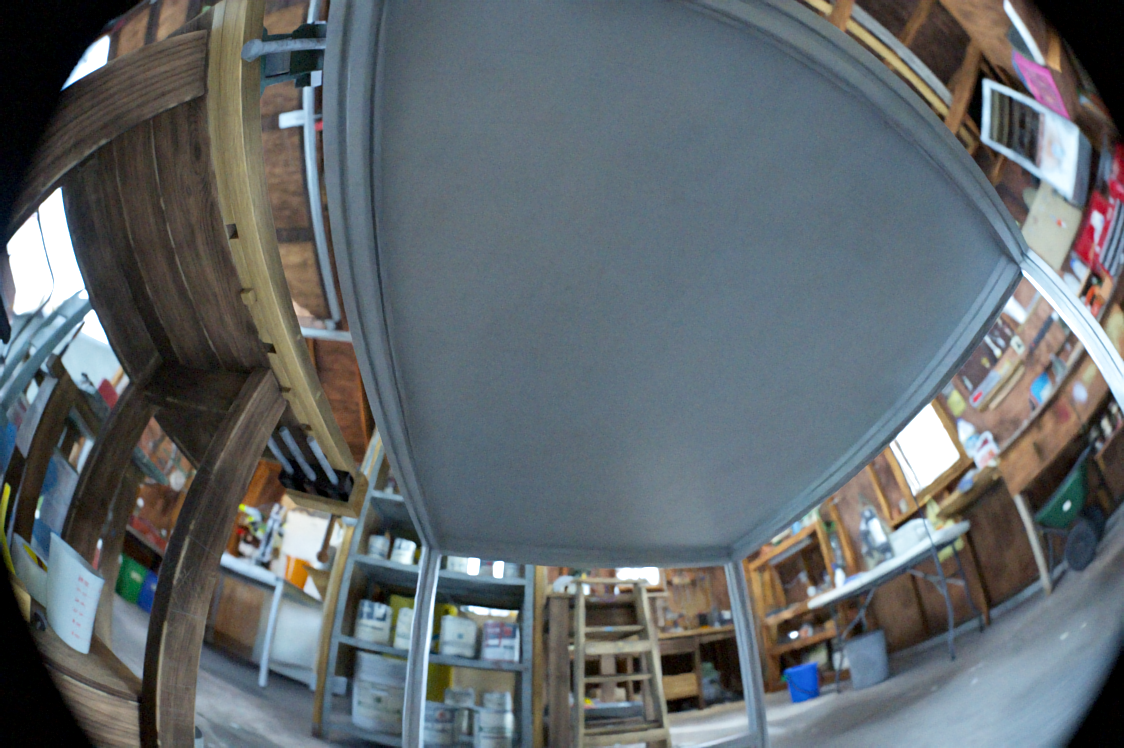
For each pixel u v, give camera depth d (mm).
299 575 2178
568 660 1350
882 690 1104
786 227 338
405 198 311
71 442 330
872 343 456
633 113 264
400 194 307
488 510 799
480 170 299
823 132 255
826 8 928
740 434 610
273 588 2079
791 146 272
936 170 248
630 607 1784
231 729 453
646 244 362
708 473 703
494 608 2092
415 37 196
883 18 875
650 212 335
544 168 302
